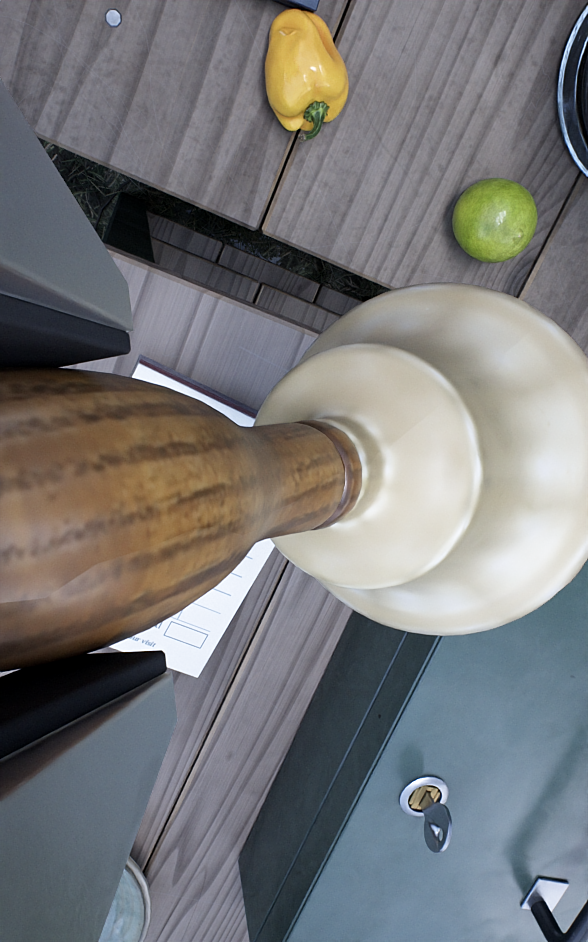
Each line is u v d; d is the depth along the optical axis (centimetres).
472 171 42.5
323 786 42.0
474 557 15.1
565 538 16.5
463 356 15.3
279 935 41.9
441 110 41.0
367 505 12.7
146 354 37.3
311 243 42.5
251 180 40.8
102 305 6.3
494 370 15.5
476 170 42.5
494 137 42.0
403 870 40.5
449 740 37.6
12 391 5.8
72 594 5.7
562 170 43.3
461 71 40.5
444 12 39.3
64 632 5.9
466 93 40.9
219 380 38.4
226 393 38.7
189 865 50.3
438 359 14.3
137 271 35.8
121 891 47.7
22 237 5.1
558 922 44.3
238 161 40.3
